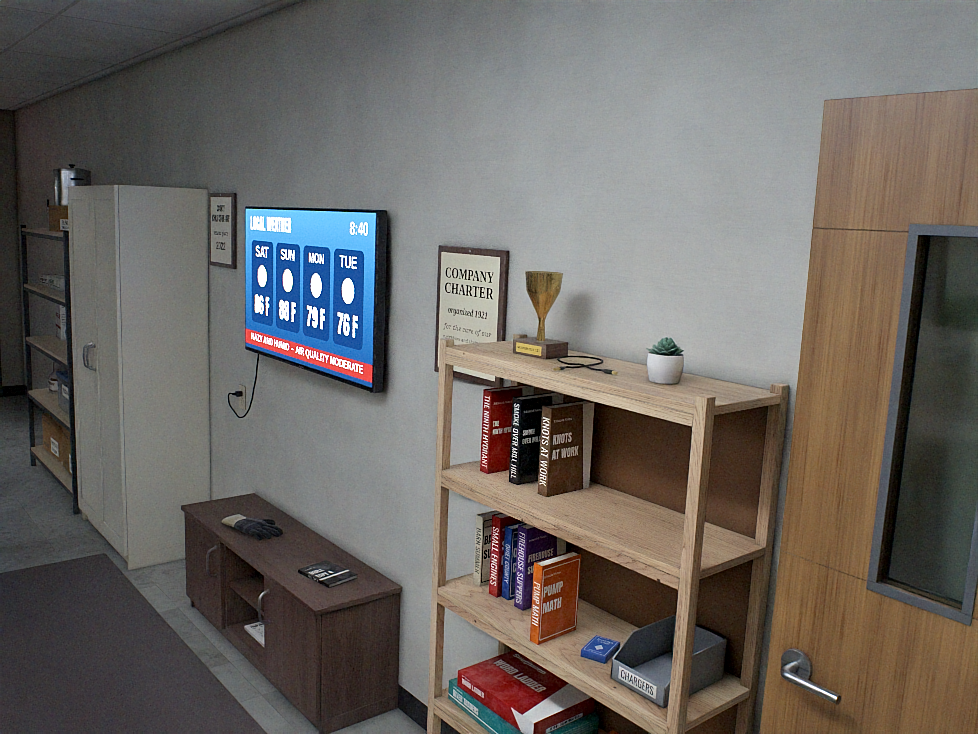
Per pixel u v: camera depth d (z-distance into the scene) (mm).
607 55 2230
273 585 3231
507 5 2515
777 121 1865
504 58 2542
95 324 4482
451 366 2384
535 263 2499
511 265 2582
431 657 2522
